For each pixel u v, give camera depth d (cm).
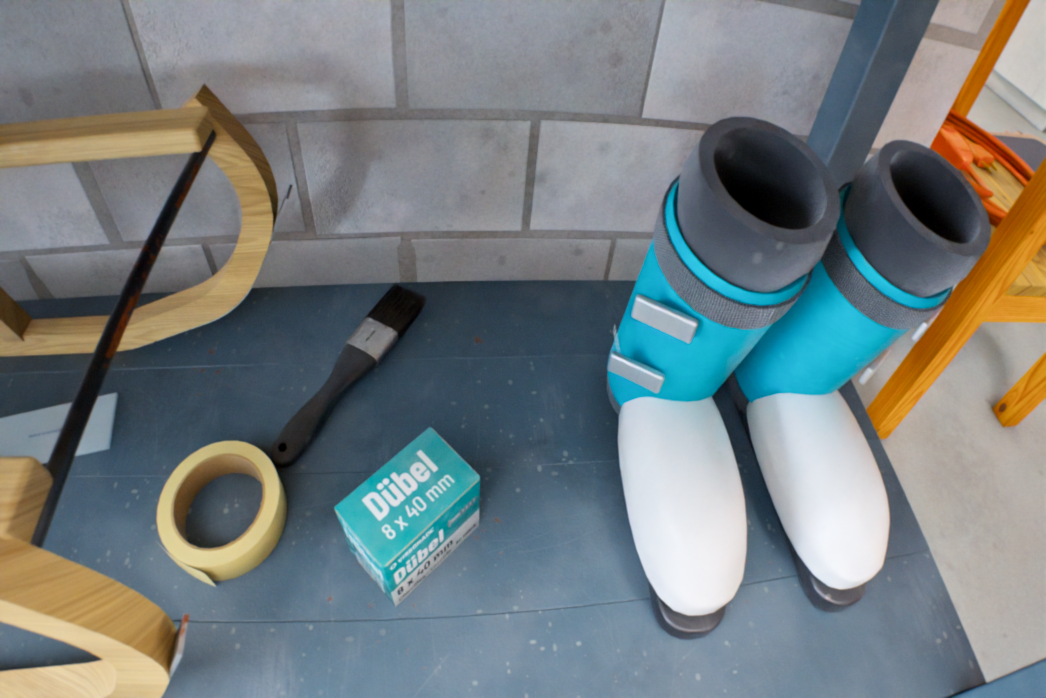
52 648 34.8
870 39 46.8
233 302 49.3
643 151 62.8
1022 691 33.0
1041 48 173.1
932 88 58.8
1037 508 77.3
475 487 40.0
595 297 62.1
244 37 48.0
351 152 58.6
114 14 44.0
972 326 64.4
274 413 49.3
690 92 57.9
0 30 42.5
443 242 68.9
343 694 36.3
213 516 42.8
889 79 48.5
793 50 55.0
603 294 62.5
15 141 32.4
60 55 45.4
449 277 73.1
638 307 35.1
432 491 38.7
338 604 40.1
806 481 42.2
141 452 45.3
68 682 29.3
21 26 42.7
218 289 48.0
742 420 53.3
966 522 74.8
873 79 48.5
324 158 58.6
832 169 55.8
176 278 66.7
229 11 46.0
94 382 23.8
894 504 49.6
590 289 62.8
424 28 50.2
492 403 52.4
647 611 42.1
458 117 57.6
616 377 47.2
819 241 28.5
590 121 59.6
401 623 39.8
